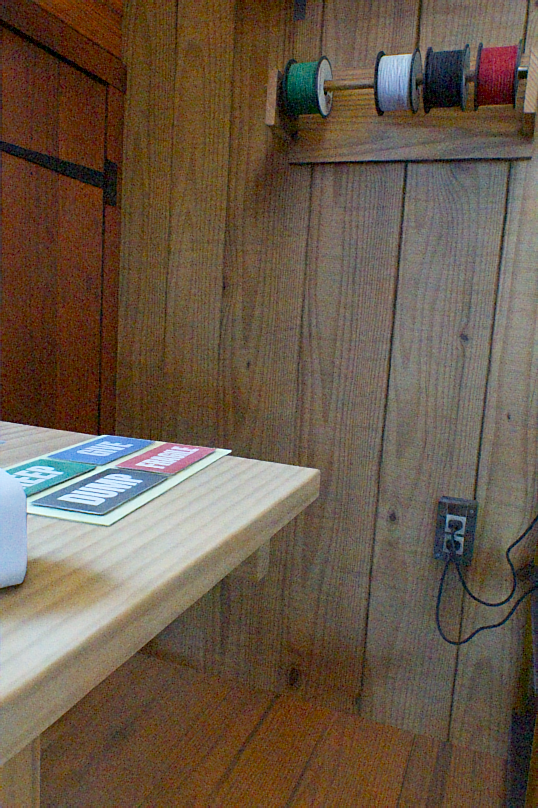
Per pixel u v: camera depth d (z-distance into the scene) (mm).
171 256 1386
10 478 218
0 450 409
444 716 1276
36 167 1158
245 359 1349
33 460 384
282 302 1305
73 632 192
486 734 1250
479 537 1214
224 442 1388
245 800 1096
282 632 1387
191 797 1095
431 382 1215
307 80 1089
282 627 1387
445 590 1248
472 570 1225
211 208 1340
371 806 1100
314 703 1378
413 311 1212
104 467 379
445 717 1276
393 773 1183
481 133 1118
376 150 1186
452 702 1271
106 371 1425
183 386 1410
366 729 1304
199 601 1456
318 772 1173
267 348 1328
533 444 1161
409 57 1037
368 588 1309
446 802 1120
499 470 1187
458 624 1248
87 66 1256
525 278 1136
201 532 283
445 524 1187
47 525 280
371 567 1307
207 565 262
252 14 1263
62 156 1219
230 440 1383
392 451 1256
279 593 1380
